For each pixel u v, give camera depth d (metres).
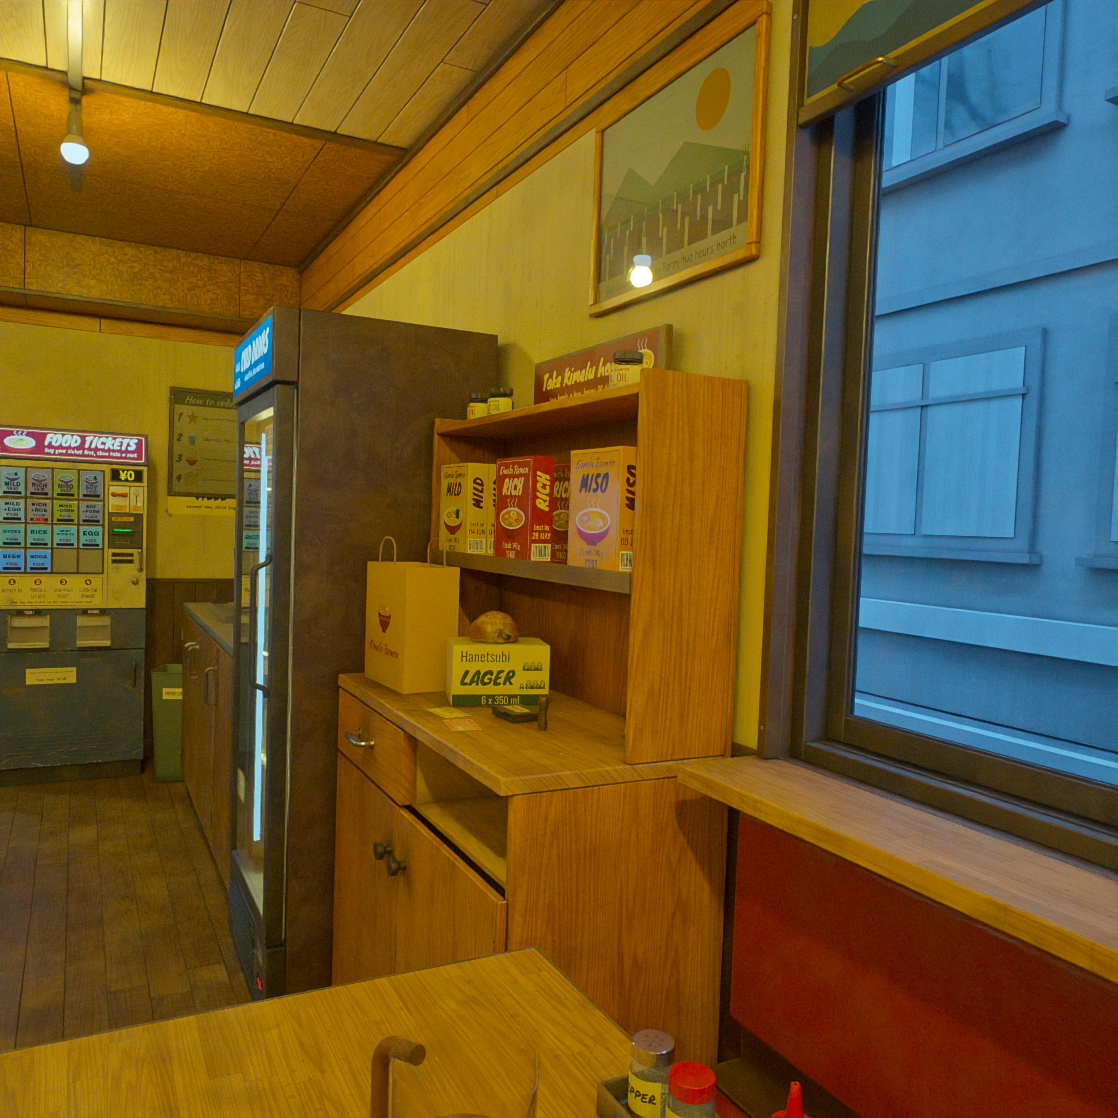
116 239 4.226
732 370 1.561
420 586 1.970
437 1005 1.092
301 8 2.239
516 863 1.367
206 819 3.337
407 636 1.961
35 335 4.411
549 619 2.109
